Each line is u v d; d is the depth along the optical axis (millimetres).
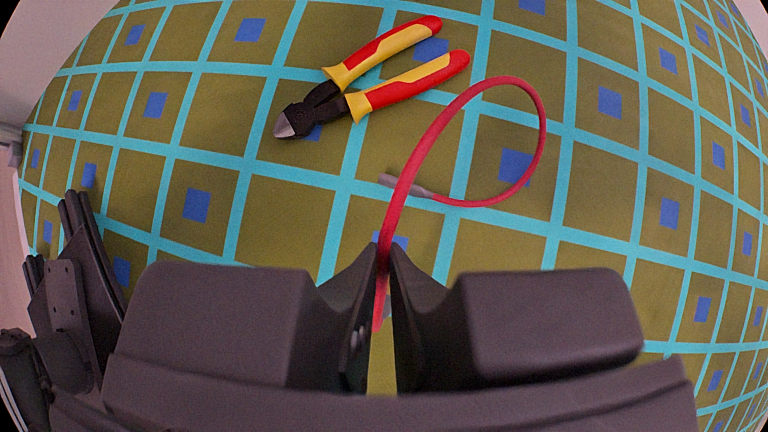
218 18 267
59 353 178
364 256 117
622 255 244
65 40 251
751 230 236
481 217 250
